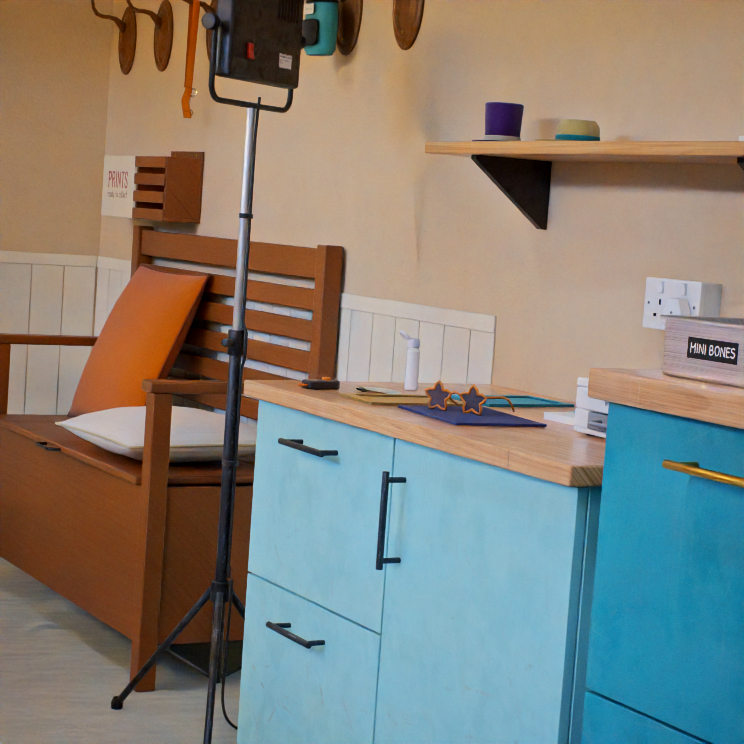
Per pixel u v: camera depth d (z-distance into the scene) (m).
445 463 2.745
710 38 3.017
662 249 3.117
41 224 5.356
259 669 3.286
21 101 5.285
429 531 2.782
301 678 3.142
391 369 3.909
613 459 2.316
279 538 3.226
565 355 3.359
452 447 2.679
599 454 2.565
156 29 5.052
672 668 2.206
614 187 3.238
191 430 4.115
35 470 4.594
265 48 3.582
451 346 3.698
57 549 4.441
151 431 3.913
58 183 5.367
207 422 4.169
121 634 4.480
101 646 4.346
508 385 3.521
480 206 3.621
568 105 3.365
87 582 4.259
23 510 4.669
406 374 3.308
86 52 5.366
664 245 3.112
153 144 5.101
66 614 4.651
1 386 4.889
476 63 3.643
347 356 4.081
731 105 2.968
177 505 3.975
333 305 4.094
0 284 5.310
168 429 3.929
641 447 2.267
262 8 3.556
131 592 4.021
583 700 2.492
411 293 3.849
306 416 3.144
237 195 4.612
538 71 3.452
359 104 4.063
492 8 3.596
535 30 3.464
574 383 3.332
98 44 5.381
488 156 3.336
